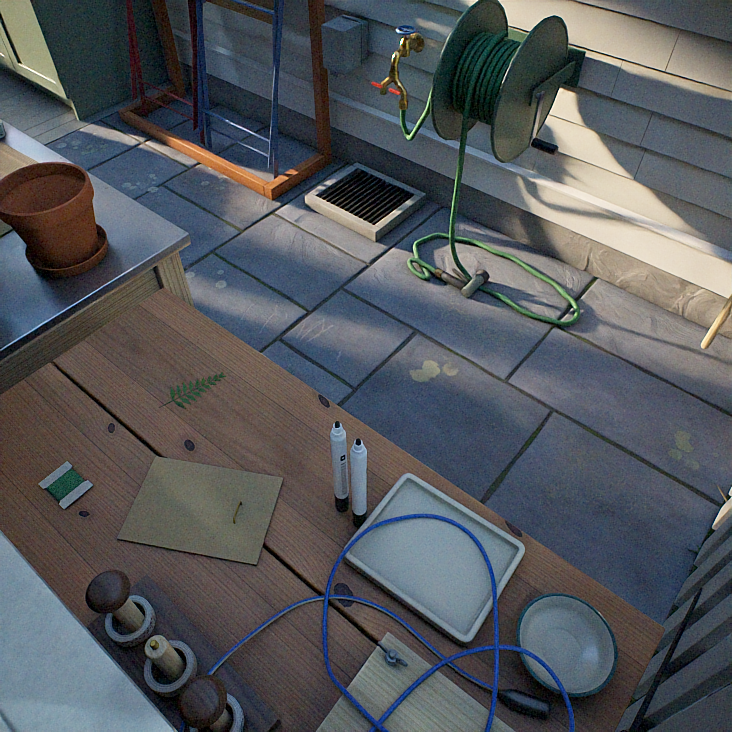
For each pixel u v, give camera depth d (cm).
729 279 175.8
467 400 172.2
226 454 72.0
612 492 153.5
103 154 255.6
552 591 61.5
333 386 175.7
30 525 66.2
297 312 194.9
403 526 65.4
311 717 54.3
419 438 164.1
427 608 59.8
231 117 275.1
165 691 51.3
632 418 168.0
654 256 186.8
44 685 36.6
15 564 41.9
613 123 172.4
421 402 171.9
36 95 289.5
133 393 77.8
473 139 206.0
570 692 53.0
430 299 198.6
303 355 183.9
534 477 156.3
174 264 101.2
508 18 173.8
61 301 88.8
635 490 153.8
